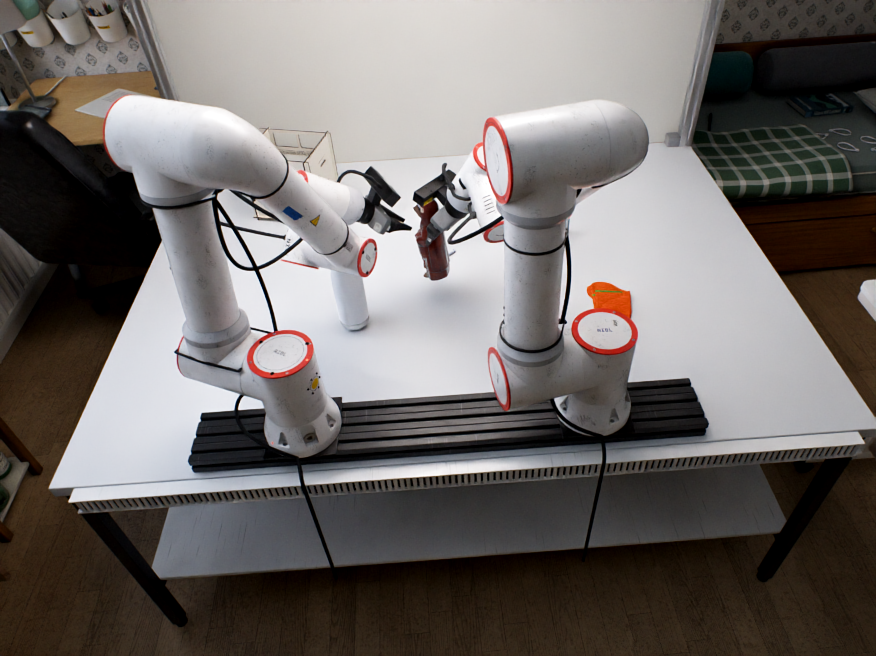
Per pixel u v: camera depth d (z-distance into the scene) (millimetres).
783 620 1684
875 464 2016
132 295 2764
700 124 2696
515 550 1617
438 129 2064
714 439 1269
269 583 1811
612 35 1894
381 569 1828
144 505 1254
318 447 1218
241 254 1775
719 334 1480
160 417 1363
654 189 1935
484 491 1744
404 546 1637
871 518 1884
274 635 1706
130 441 1320
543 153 823
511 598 1754
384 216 1370
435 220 1395
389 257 1739
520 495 1731
